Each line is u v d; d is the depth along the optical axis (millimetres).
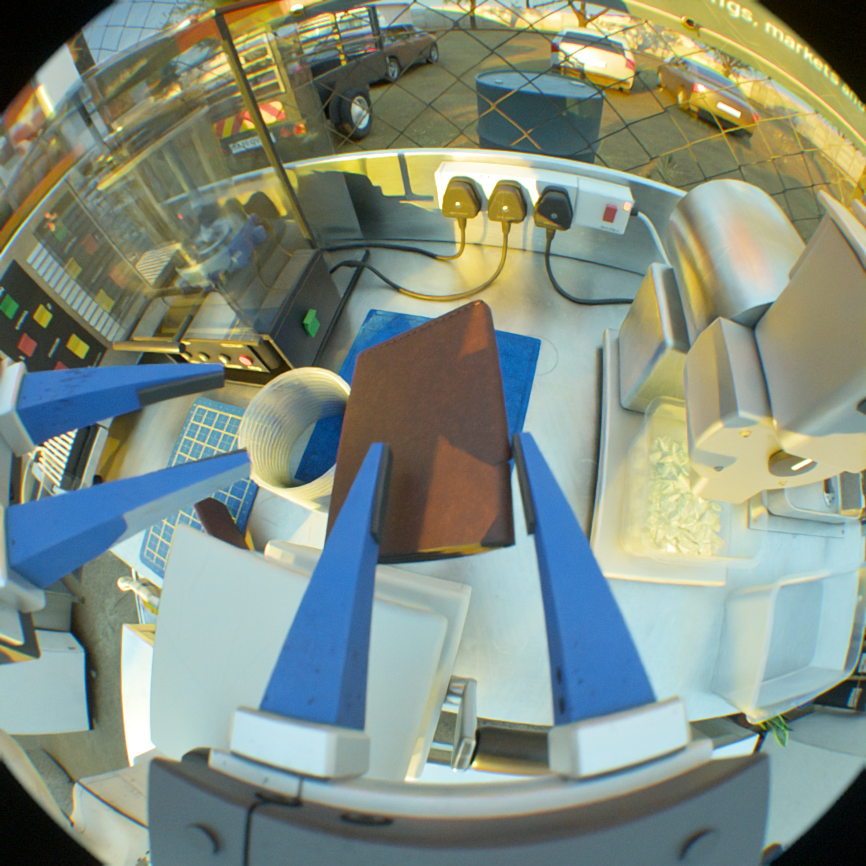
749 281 150
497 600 344
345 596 71
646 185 335
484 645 327
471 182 375
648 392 323
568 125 991
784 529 312
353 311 499
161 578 379
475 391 120
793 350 115
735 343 156
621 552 318
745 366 150
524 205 388
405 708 100
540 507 85
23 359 245
